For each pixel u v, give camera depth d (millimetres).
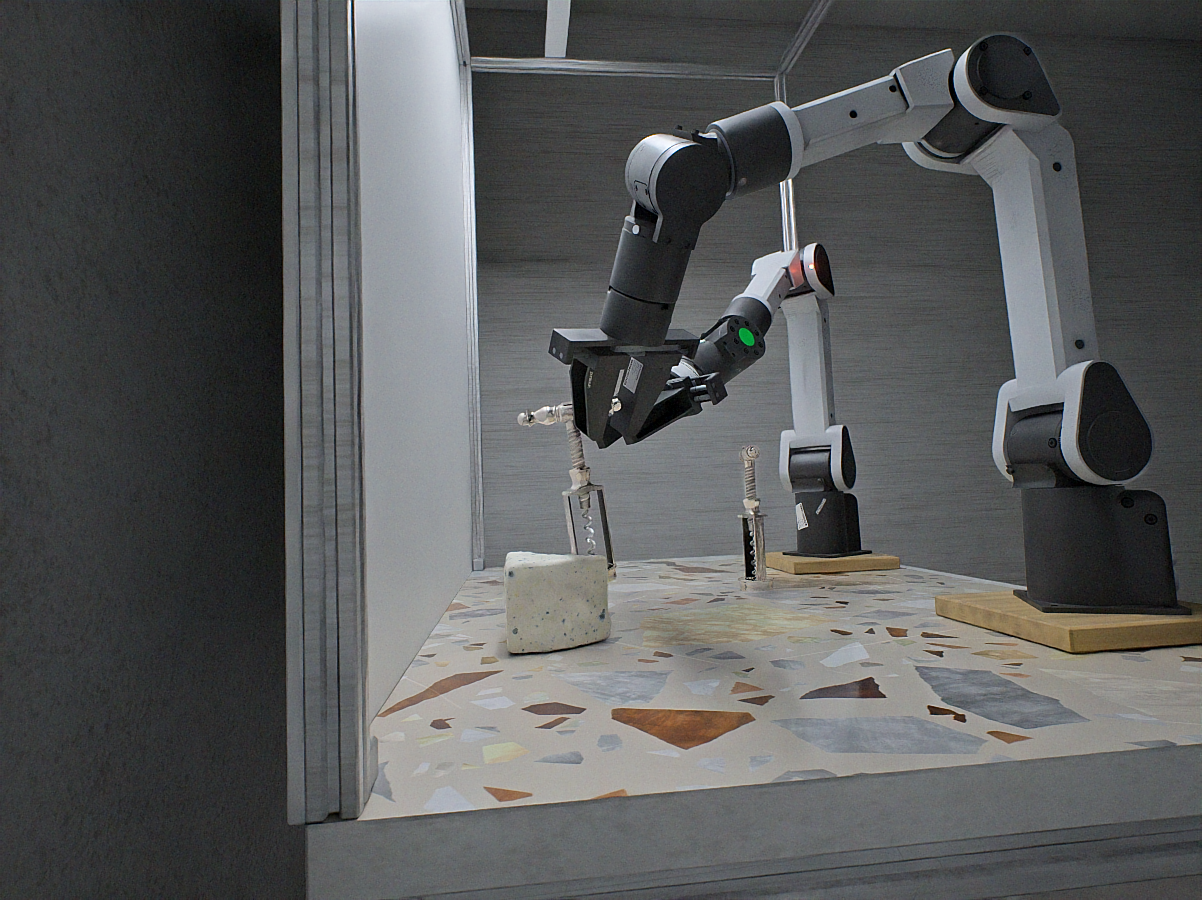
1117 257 2373
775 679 415
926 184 2308
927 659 447
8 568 280
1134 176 2404
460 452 965
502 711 374
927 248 2291
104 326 352
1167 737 300
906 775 277
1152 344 2364
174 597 414
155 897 382
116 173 367
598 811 262
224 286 501
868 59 2317
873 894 282
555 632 512
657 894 279
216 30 501
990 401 2277
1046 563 518
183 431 432
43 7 313
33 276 300
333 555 263
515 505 2069
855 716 343
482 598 802
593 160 2177
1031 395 543
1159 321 2374
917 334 2264
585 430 606
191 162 455
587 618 526
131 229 380
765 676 423
